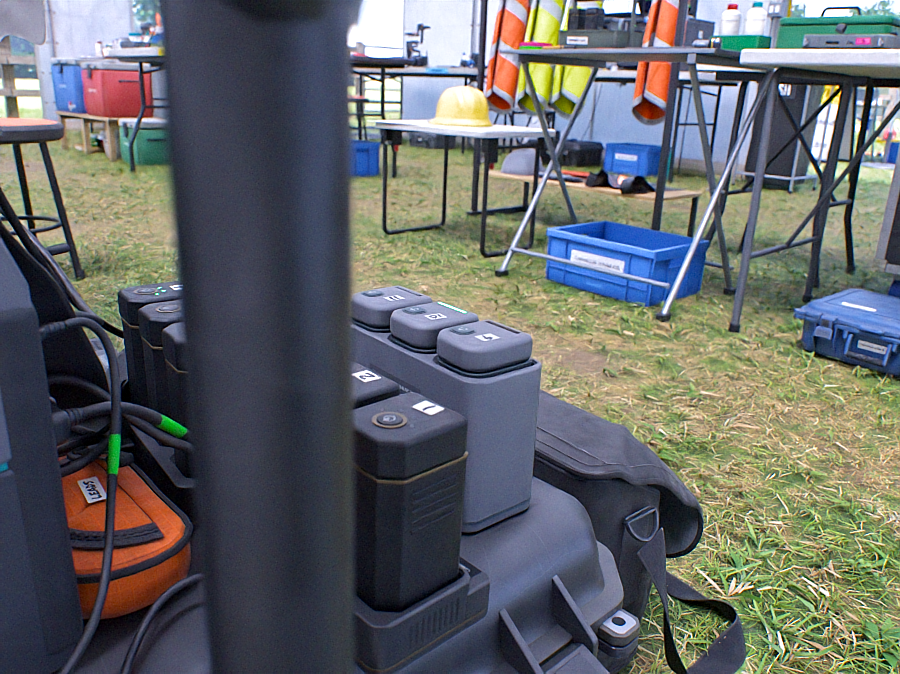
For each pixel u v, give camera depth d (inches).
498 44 127.49
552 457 26.46
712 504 44.15
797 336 76.20
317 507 4.81
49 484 12.74
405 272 95.95
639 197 112.52
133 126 193.15
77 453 18.67
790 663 31.66
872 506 44.24
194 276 4.27
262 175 4.02
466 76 249.27
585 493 25.94
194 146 4.02
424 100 311.15
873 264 88.76
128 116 205.88
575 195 170.19
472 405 17.80
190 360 4.55
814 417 56.81
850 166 74.21
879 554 39.75
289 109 3.97
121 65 200.84
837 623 33.34
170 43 3.94
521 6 123.55
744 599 35.83
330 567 5.07
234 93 3.87
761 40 95.39
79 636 13.94
